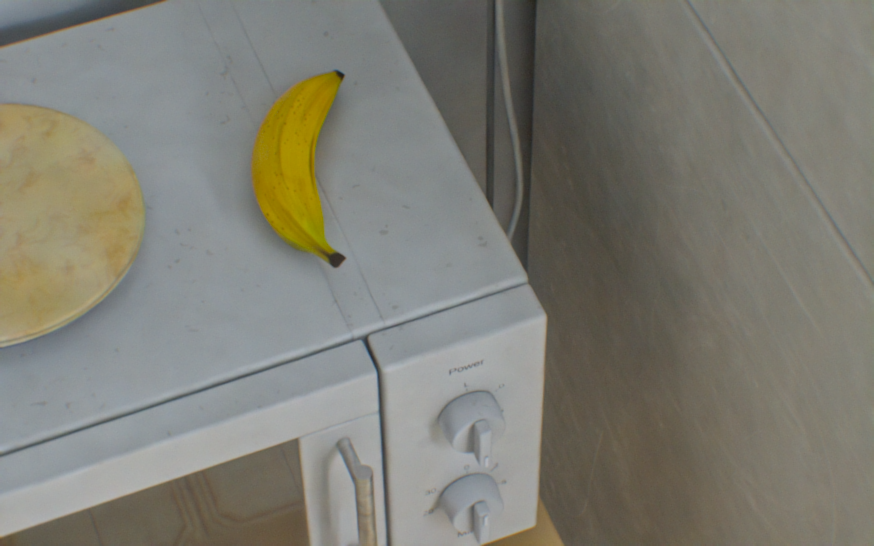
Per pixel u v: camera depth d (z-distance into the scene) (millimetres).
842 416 1351
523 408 1437
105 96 1480
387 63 1496
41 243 1367
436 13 1716
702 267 1509
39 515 1318
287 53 1503
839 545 1423
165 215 1416
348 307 1369
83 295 1340
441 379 1374
